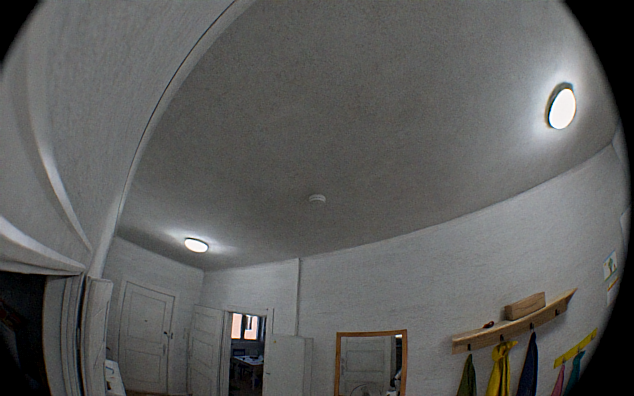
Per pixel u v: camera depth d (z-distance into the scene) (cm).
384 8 37.8
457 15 31.6
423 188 111.4
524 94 43.3
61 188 12.2
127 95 25.4
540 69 28.4
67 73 5.9
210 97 67.8
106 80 14.1
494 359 64.5
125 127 37.9
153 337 241.1
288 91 66.8
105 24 6.4
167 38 23.0
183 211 151.2
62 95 6.9
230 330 271.6
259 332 577.1
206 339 264.5
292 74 60.9
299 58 55.7
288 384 151.0
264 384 177.8
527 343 53.8
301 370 153.2
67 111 9.1
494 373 58.2
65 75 5.8
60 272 19.0
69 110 9.4
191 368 249.0
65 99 7.7
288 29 47.0
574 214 54.9
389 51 50.0
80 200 25.4
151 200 138.6
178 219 165.8
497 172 89.9
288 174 107.7
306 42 50.7
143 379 181.8
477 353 82.6
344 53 53.1
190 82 61.0
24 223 5.3
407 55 49.8
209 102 69.7
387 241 180.9
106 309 84.8
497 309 89.3
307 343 170.6
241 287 284.7
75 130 12.9
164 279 304.9
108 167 40.9
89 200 33.0
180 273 335.9
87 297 40.5
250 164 101.7
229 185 118.0
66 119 9.6
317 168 102.6
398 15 38.7
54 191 10.4
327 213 142.2
